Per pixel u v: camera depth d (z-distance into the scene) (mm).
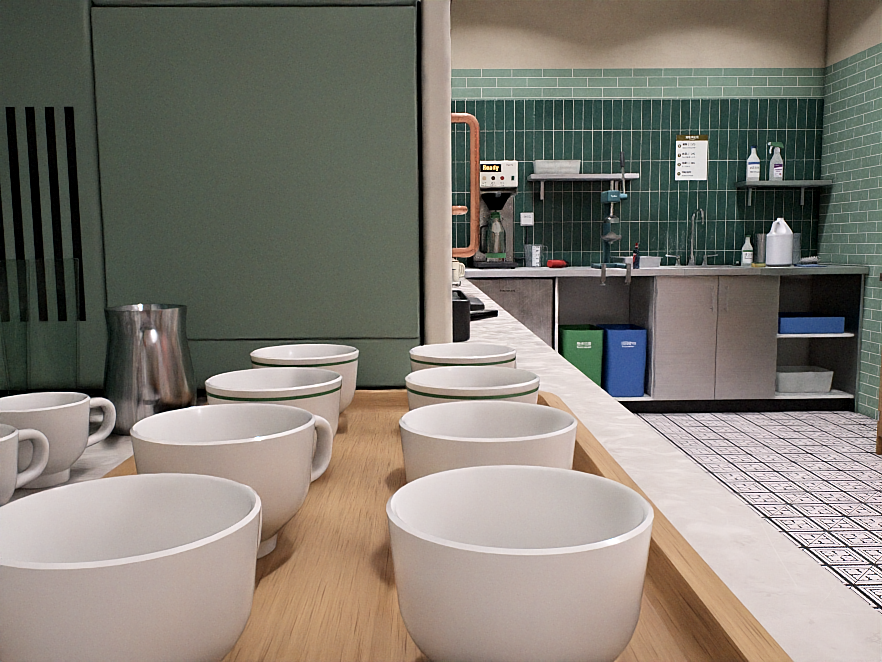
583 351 4819
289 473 356
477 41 5155
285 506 357
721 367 4819
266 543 371
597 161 5251
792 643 295
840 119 5032
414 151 744
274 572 353
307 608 318
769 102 5231
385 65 734
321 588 336
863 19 4758
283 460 351
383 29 731
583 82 5199
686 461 542
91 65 732
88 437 515
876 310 4653
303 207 747
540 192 5264
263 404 414
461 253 954
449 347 662
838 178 5064
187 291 754
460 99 5194
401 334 763
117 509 283
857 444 4109
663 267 4972
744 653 249
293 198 746
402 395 698
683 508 446
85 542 277
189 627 223
